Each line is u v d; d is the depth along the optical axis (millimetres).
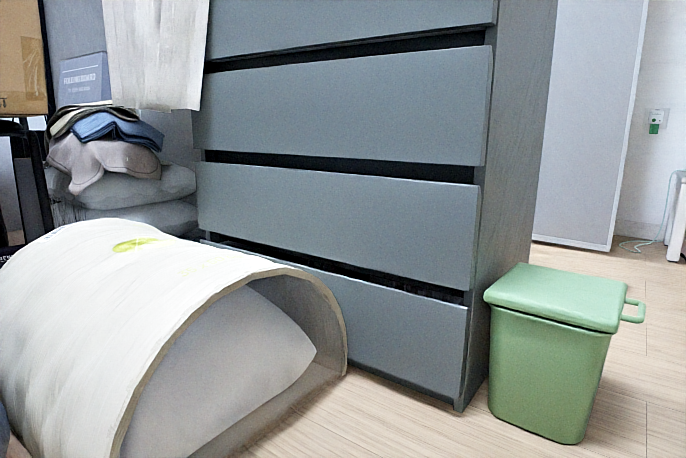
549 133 1538
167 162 1172
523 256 855
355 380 733
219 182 856
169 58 767
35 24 783
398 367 679
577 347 536
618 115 1389
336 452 567
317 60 712
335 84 648
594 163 1461
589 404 557
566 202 1542
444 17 532
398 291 652
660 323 960
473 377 669
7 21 745
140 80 865
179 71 779
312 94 677
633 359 805
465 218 566
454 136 554
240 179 817
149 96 813
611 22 1354
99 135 978
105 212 1054
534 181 835
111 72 906
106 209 1057
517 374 596
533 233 1639
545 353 564
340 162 724
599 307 539
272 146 750
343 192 678
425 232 605
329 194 695
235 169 820
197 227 1337
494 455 563
